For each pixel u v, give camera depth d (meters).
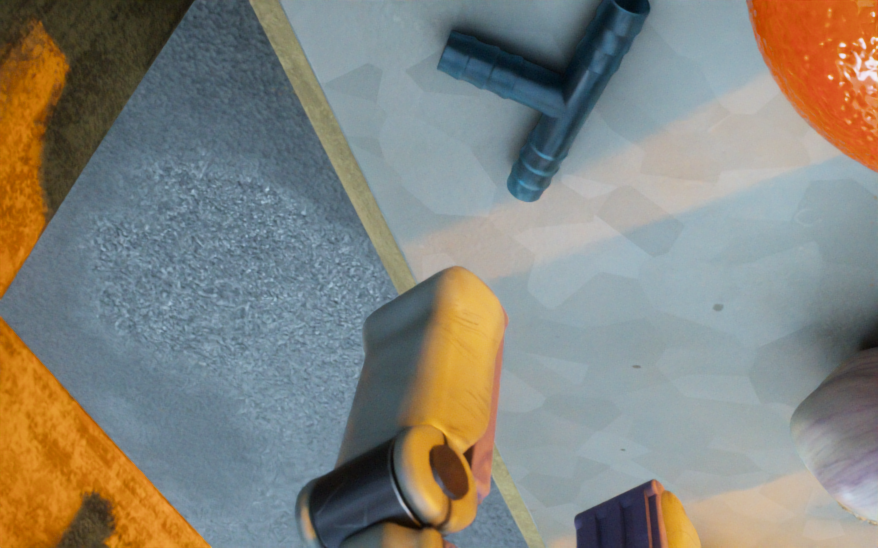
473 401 0.124
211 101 1.380
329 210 1.489
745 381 0.330
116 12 0.352
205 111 1.397
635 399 0.351
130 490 0.293
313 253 1.570
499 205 0.297
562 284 0.316
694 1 0.233
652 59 0.247
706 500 0.389
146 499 0.300
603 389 0.351
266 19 0.430
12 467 0.253
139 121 1.442
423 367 0.124
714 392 0.338
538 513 0.426
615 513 0.161
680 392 0.343
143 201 1.573
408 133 0.284
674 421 0.356
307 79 0.450
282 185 1.472
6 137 0.305
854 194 0.263
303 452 2.046
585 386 0.352
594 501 0.408
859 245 0.276
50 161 0.322
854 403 0.277
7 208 0.305
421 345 0.128
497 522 2.076
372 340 0.139
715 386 0.336
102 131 0.345
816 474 0.282
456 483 0.110
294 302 1.676
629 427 0.365
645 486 0.161
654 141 0.266
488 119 0.274
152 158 1.494
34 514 0.259
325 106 0.459
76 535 0.272
